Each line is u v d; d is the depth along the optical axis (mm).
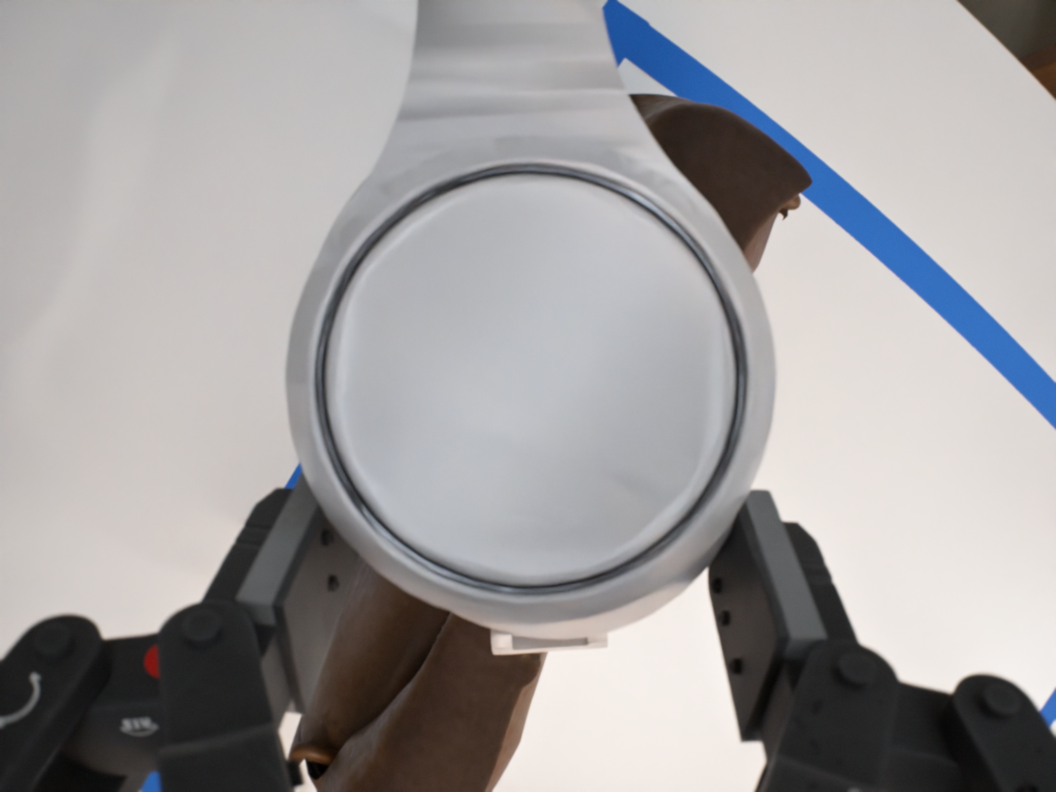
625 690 542
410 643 336
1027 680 597
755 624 101
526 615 99
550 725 538
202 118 455
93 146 446
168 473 481
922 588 566
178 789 59
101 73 440
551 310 94
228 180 462
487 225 94
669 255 94
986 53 518
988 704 77
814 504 543
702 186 276
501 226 94
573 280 94
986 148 527
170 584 490
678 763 556
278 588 92
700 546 99
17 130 436
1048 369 558
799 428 534
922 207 526
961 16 512
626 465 95
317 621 105
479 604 97
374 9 460
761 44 495
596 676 537
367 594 365
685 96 493
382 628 344
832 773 71
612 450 95
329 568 111
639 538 96
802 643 91
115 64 441
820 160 511
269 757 63
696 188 276
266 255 472
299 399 96
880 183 519
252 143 461
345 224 97
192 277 467
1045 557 581
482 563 95
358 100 467
